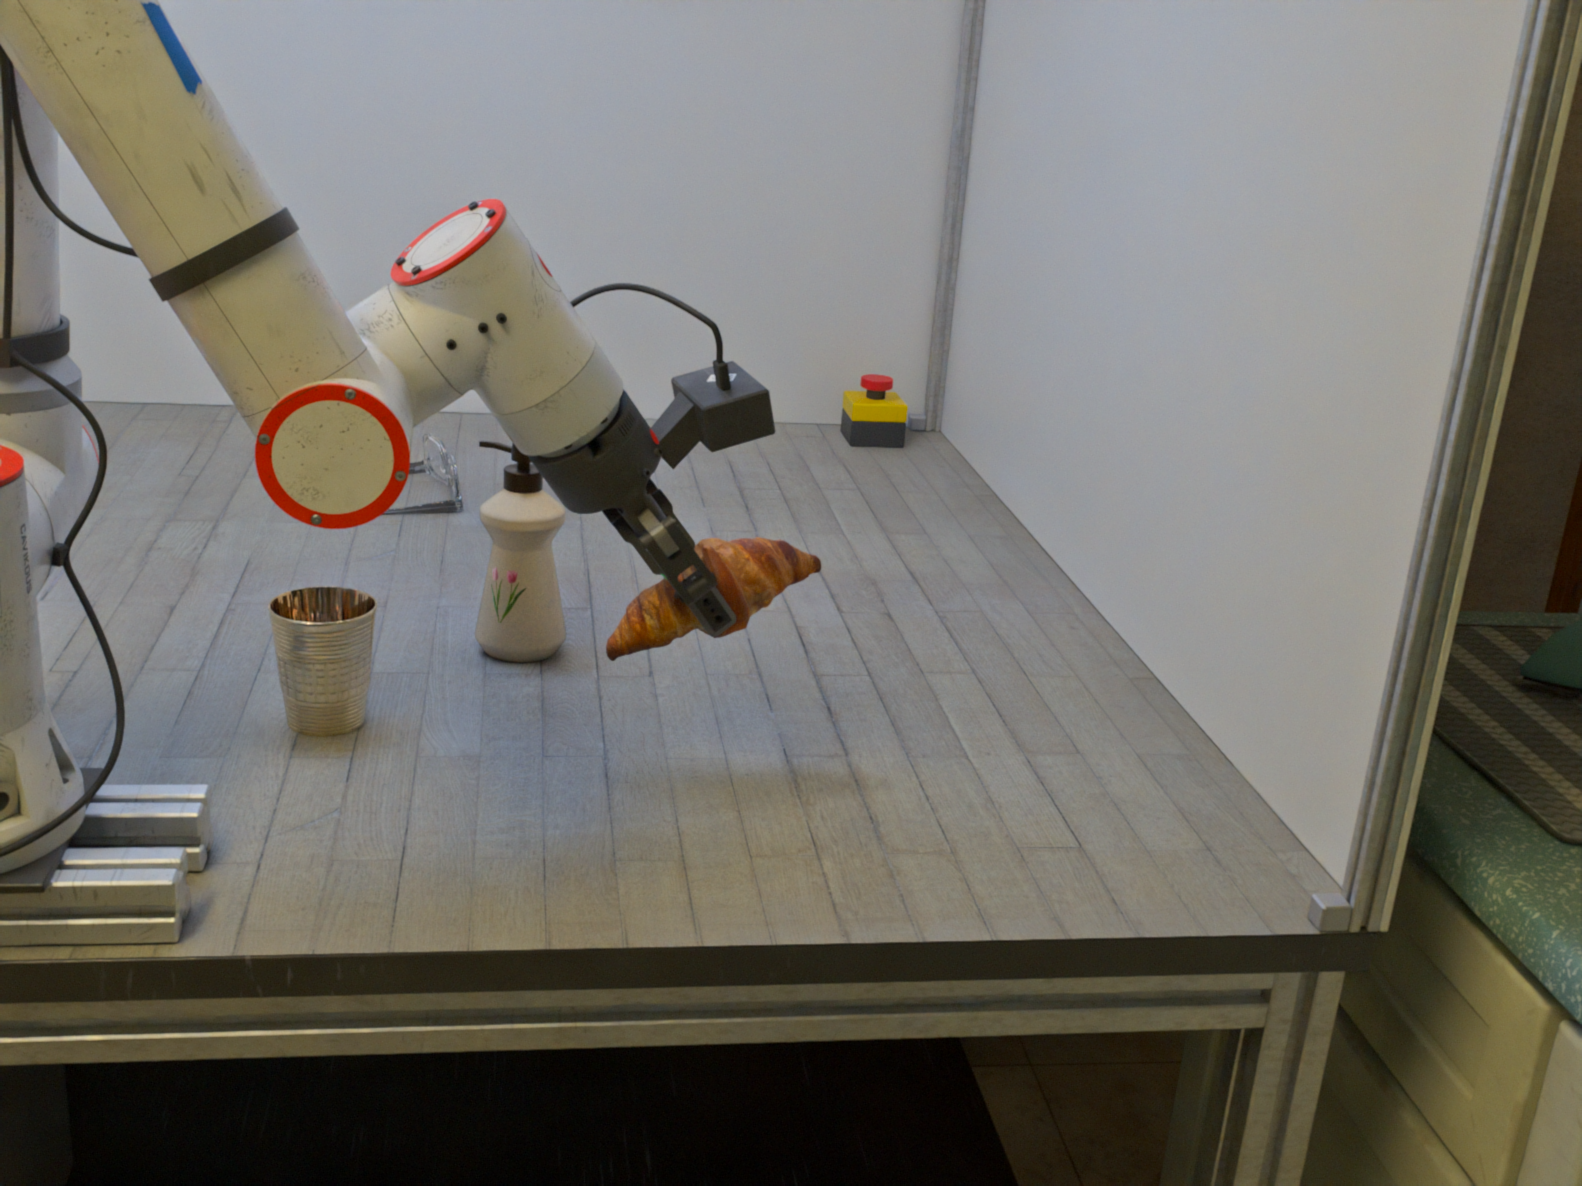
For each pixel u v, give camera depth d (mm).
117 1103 1760
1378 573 1055
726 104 1985
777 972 993
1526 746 1226
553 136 1969
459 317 977
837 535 1718
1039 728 1303
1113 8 1542
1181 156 1379
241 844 1052
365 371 898
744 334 2085
